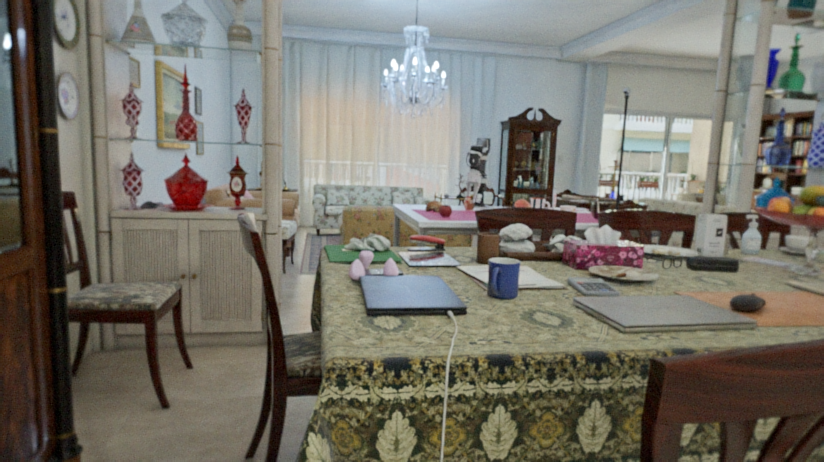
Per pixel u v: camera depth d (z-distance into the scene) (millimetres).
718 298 1435
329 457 877
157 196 4487
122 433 2092
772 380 610
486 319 1174
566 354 961
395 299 1232
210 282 3006
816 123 3971
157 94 4400
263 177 2986
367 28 7862
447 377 900
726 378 595
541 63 8856
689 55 8864
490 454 938
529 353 957
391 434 893
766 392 615
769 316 1273
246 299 3054
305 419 2259
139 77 3940
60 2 2517
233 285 3030
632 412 983
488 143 3366
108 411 2263
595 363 958
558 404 952
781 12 6321
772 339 1104
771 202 1930
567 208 2721
